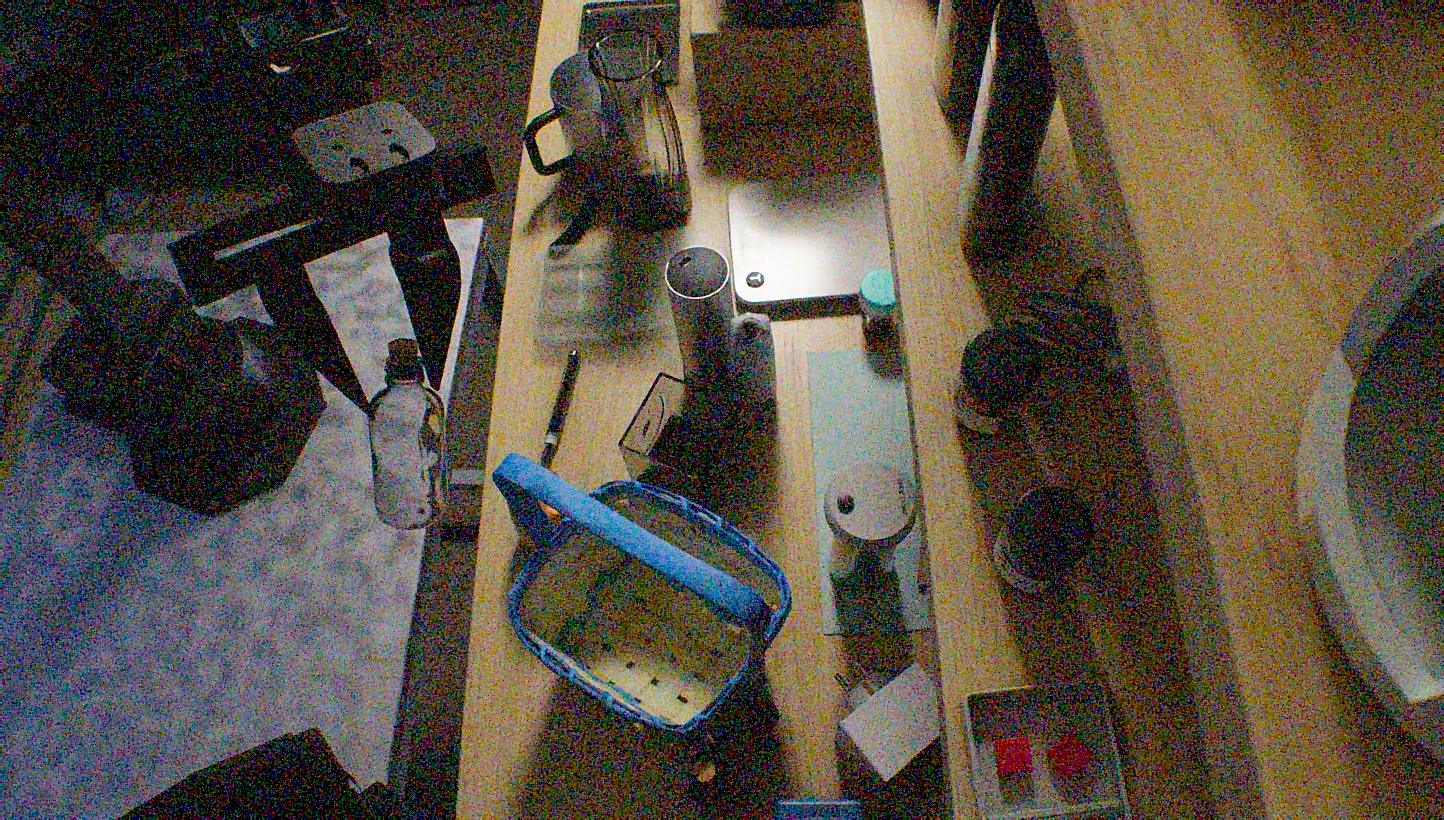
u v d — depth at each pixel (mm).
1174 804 380
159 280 807
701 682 785
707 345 843
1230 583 138
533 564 724
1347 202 168
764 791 750
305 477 896
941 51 530
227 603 842
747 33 943
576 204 1024
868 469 718
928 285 499
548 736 777
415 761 1528
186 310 827
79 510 892
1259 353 154
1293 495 143
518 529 792
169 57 432
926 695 704
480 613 827
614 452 890
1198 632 146
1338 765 125
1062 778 386
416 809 1493
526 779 762
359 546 861
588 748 771
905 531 698
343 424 919
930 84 564
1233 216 167
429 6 2350
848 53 968
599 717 782
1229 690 135
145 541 874
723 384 909
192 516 883
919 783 746
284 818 466
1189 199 169
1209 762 142
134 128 1921
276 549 864
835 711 775
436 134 2145
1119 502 440
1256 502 143
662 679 788
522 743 775
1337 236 164
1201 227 166
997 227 479
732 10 955
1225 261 163
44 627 839
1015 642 414
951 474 451
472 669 805
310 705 797
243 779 469
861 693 727
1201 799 380
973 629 418
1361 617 122
